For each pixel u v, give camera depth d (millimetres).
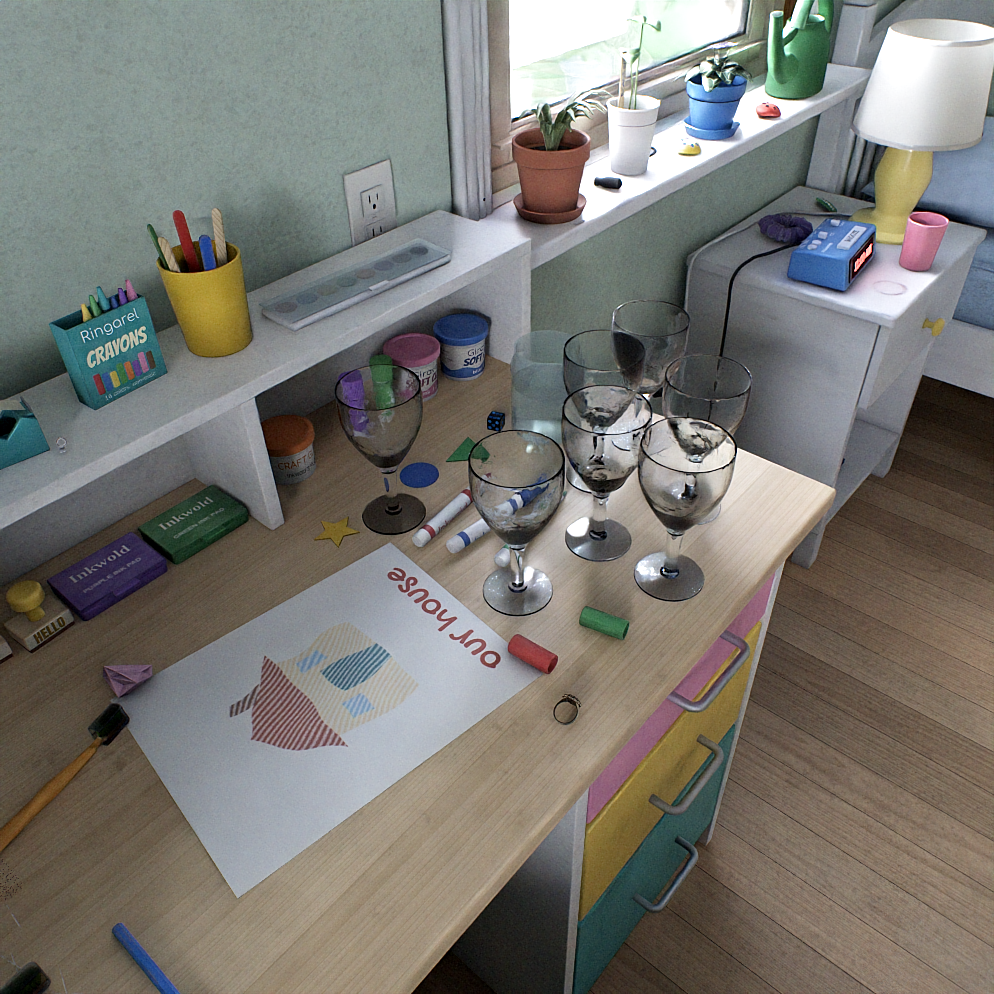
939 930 1241
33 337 764
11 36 658
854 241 1482
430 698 693
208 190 835
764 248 1621
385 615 763
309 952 545
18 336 754
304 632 750
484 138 1085
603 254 1424
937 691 1563
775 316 1560
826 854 1332
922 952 1219
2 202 700
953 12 2063
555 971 990
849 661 1620
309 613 767
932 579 1779
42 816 621
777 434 1685
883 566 1811
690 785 1073
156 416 718
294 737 667
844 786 1420
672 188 1249
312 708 688
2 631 759
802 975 1199
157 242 746
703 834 1332
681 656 722
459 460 935
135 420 714
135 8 717
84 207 752
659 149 1334
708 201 1628
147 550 812
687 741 964
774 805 1397
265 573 808
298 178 908
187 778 642
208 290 743
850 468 1878
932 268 1541
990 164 1899
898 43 1443
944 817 1375
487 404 1020
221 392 744
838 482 1842
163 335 824
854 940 1233
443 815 615
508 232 995
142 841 605
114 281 800
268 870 586
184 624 761
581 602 771
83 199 748
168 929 558
